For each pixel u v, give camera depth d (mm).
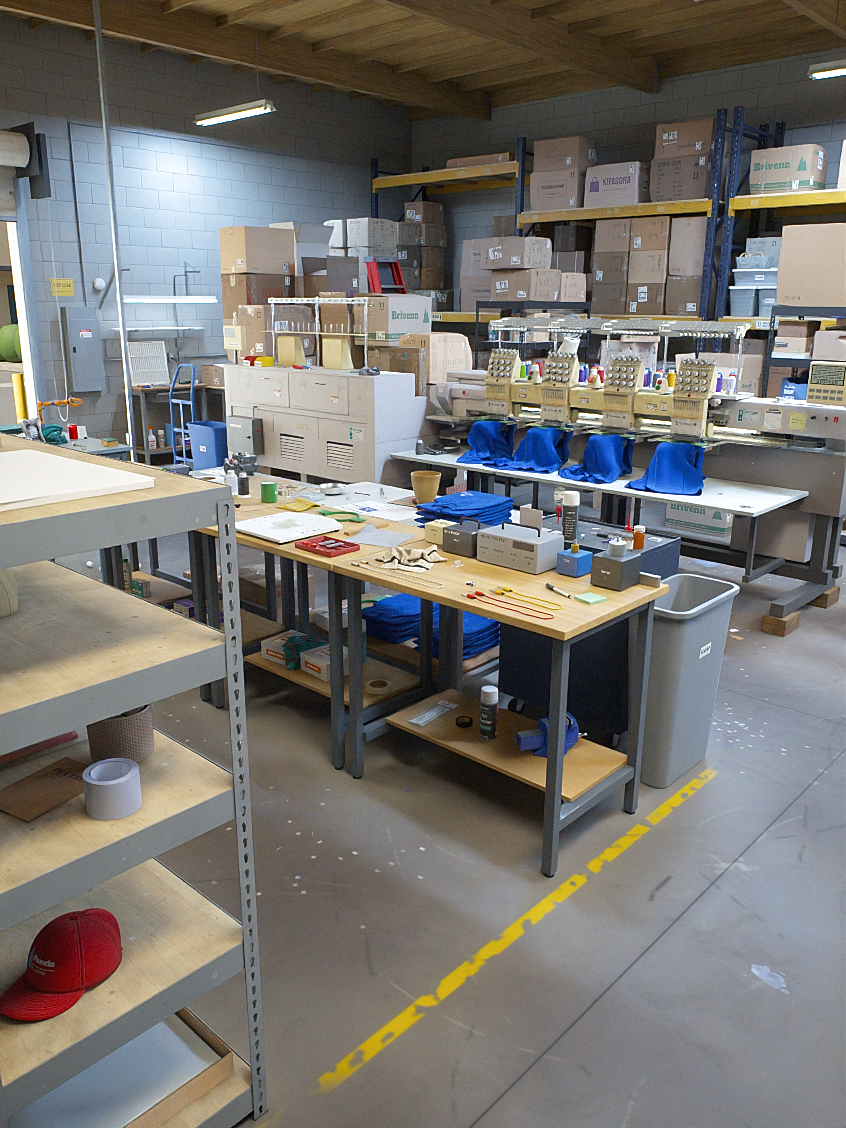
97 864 1644
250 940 1972
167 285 10450
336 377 6779
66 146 9298
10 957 1908
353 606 3393
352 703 3518
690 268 9207
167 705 4256
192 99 10221
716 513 7361
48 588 2092
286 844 3173
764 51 9338
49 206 9293
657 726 3468
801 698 4374
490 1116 2115
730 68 9641
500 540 3315
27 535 1427
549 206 10241
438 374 7571
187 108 10197
